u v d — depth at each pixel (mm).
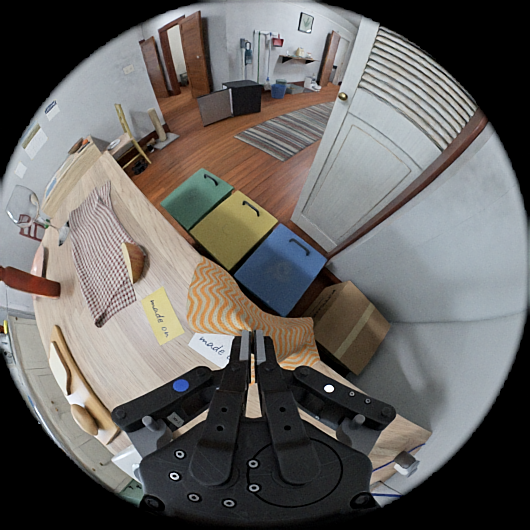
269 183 1336
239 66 1205
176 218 682
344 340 717
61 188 584
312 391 61
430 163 257
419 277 441
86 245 209
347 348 706
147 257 209
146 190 1307
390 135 307
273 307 601
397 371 504
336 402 51
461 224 193
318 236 1119
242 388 63
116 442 104
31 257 621
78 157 585
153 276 203
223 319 124
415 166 319
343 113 364
